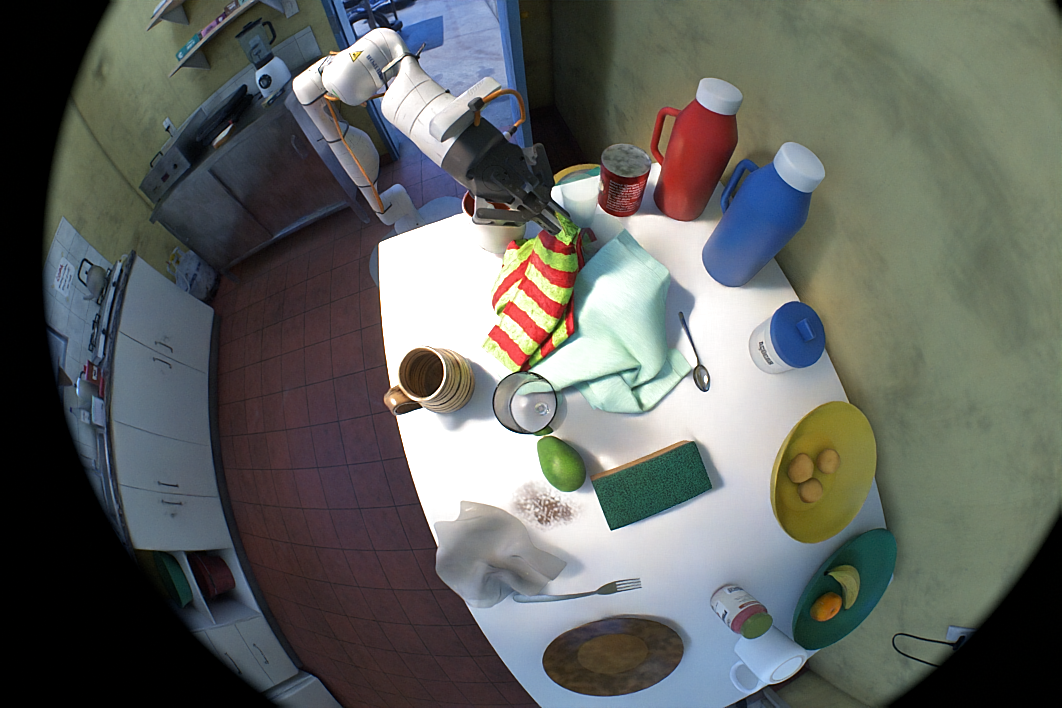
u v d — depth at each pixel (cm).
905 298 28.8
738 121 53.9
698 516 33.6
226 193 80.1
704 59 54.8
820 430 38.0
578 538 32.3
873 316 35.3
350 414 98.1
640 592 27.2
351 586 55.2
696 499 35.0
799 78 36.1
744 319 49.2
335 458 87.1
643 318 40.1
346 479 83.4
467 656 45.7
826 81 31.7
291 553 54.1
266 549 48.7
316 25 79.4
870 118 27.3
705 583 27.2
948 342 21.2
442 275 52.0
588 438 40.0
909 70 18.2
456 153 28.9
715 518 33.2
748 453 38.1
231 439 75.3
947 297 21.4
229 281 122.5
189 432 49.3
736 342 47.2
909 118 21.3
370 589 57.2
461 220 57.9
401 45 25.4
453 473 36.2
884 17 17.4
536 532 32.5
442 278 51.7
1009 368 10.0
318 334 113.9
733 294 51.6
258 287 122.7
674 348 45.7
